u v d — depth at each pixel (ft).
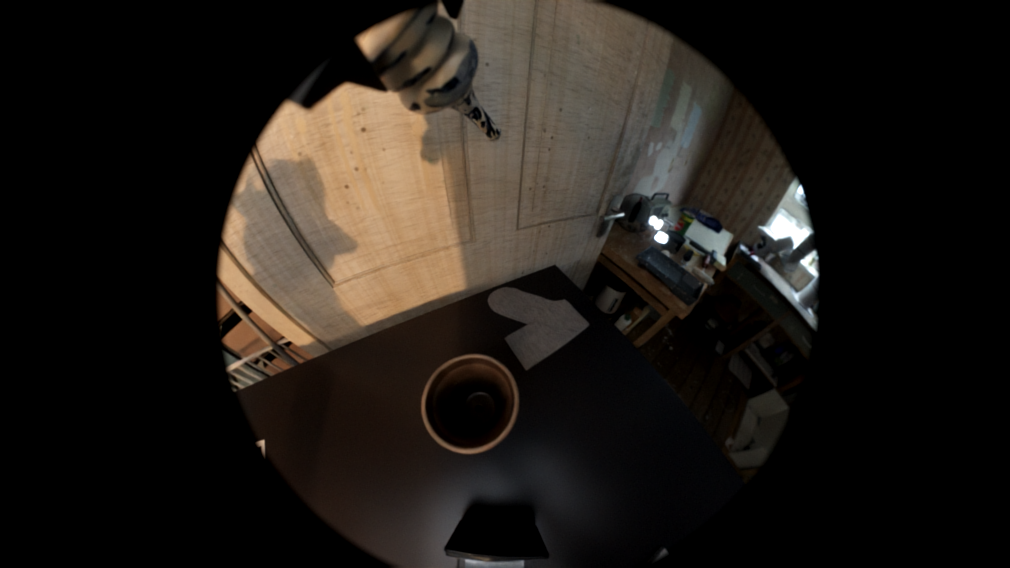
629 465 0.713
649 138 2.147
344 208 0.709
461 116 0.710
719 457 0.656
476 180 0.982
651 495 0.597
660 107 1.790
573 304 1.396
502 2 0.365
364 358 0.983
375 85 0.213
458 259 1.306
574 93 0.836
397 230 0.942
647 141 2.174
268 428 0.549
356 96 0.440
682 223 2.452
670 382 3.689
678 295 1.873
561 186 1.315
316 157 0.500
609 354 1.137
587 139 1.114
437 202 0.961
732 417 2.942
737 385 3.484
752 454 1.864
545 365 1.071
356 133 0.539
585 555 0.438
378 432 0.738
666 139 2.344
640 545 0.434
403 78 0.255
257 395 0.636
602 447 0.781
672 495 0.577
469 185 0.997
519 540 0.406
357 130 0.533
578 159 1.207
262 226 0.487
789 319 2.240
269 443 0.499
